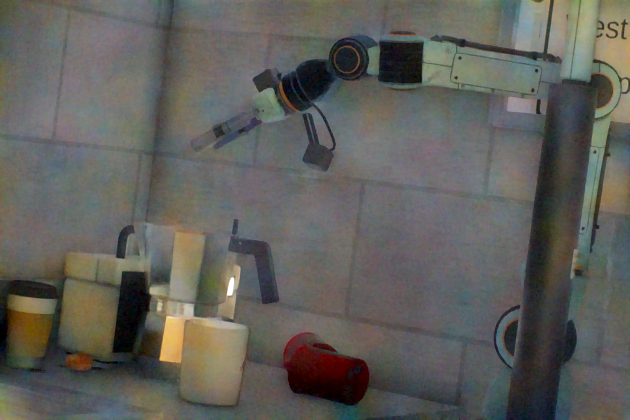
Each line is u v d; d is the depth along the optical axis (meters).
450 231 2.296
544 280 1.745
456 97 2.302
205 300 2.127
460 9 2.305
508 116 2.232
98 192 2.512
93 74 2.471
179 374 2.118
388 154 2.360
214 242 2.118
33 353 2.086
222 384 1.983
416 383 2.315
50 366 2.141
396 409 2.152
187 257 2.111
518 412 1.753
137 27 2.540
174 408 1.930
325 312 2.407
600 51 2.166
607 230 2.163
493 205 2.260
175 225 2.178
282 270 2.455
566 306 1.755
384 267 2.354
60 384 2.001
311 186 2.433
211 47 2.552
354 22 2.405
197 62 2.567
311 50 2.445
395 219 2.348
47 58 2.387
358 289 2.377
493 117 2.245
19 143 2.361
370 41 1.799
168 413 1.889
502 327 1.859
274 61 2.483
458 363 2.278
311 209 2.431
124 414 1.829
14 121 2.348
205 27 2.561
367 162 2.380
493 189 2.261
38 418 1.735
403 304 2.333
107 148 2.517
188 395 1.989
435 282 2.306
